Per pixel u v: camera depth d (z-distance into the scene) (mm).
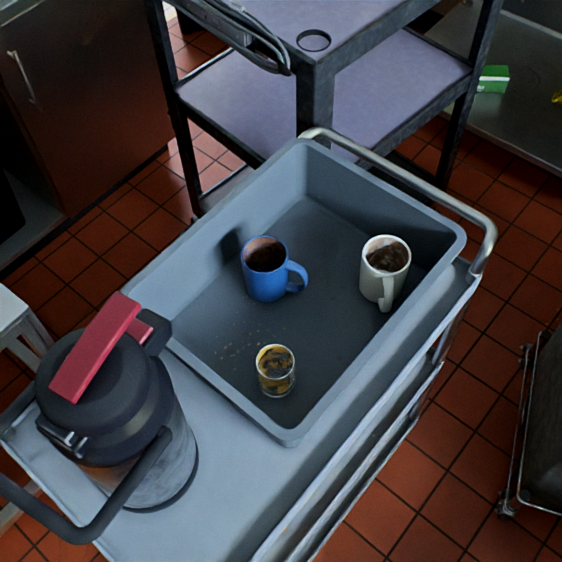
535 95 2252
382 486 1776
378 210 1133
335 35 1214
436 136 2510
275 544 1235
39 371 703
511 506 1600
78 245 2276
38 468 981
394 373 1047
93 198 2221
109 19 1851
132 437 716
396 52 1771
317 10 1259
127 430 713
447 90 1666
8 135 1975
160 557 905
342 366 1051
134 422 716
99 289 2170
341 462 1318
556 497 1515
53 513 682
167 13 3014
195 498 948
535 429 1576
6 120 1879
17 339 1916
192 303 1128
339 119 1632
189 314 1116
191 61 2814
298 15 1252
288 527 1252
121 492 697
